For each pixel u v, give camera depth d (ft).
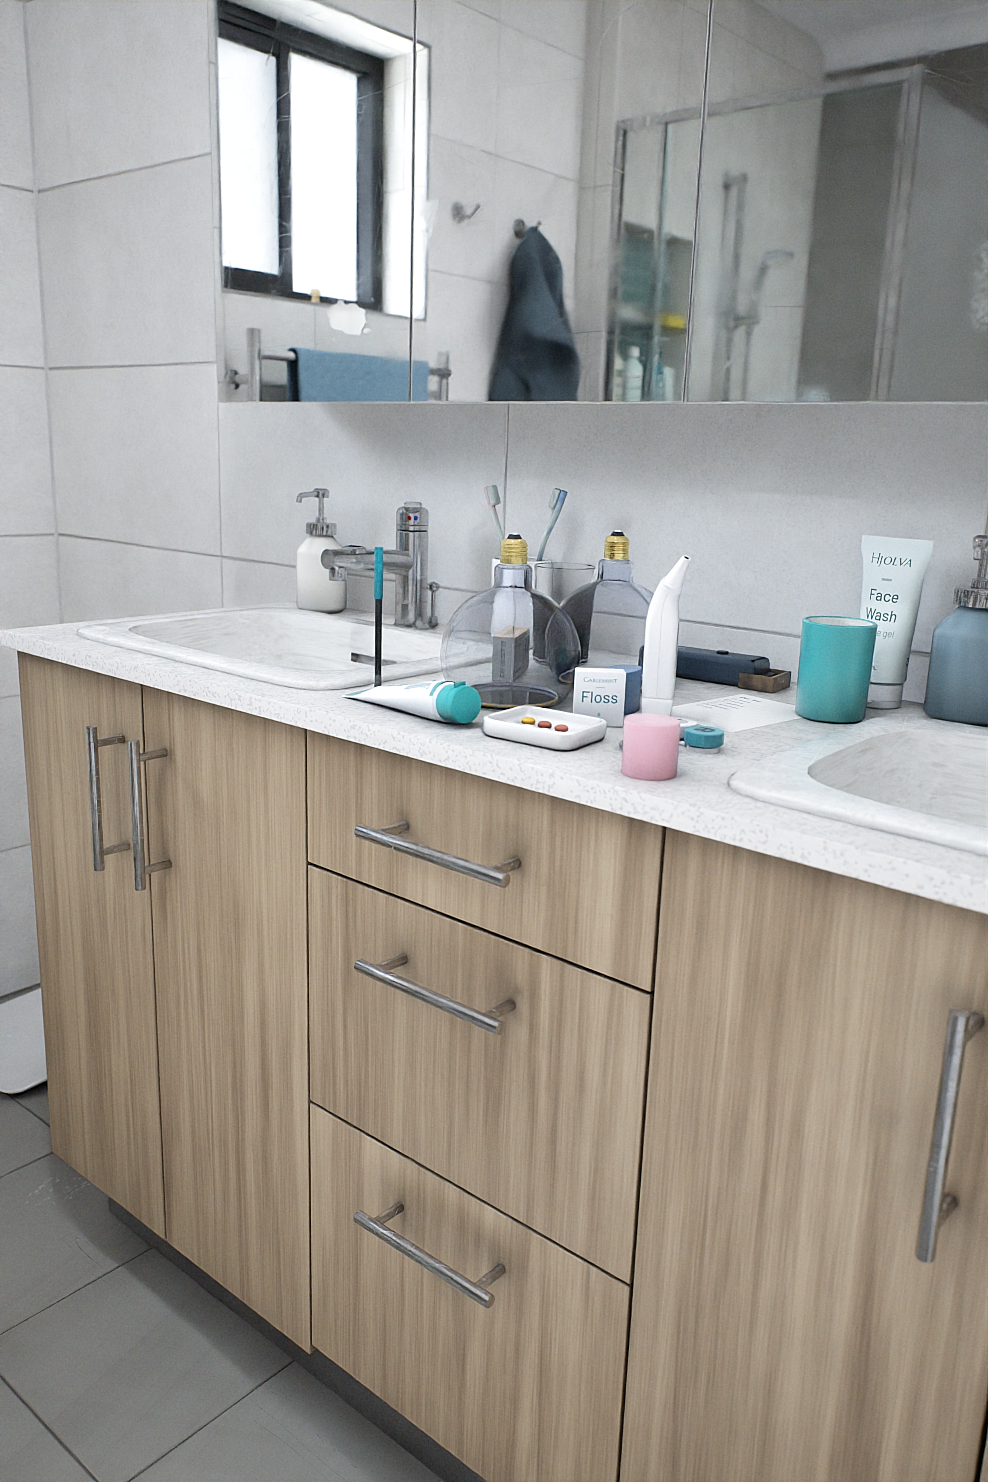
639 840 2.793
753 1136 2.719
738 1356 2.857
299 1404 4.413
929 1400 2.530
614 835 2.840
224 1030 4.135
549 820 2.970
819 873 2.493
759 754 3.080
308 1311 4.081
